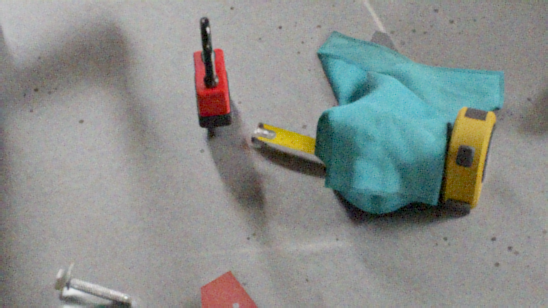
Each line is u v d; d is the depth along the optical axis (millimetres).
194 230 1265
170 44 1394
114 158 1315
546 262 1233
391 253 1244
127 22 1413
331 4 1417
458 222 1260
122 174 1304
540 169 1291
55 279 1241
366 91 1325
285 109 1342
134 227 1269
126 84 1366
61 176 1305
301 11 1413
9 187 1300
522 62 1365
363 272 1233
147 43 1396
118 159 1314
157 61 1382
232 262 1244
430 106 1298
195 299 1224
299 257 1245
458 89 1347
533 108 1332
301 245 1252
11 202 1290
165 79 1368
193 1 1426
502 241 1247
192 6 1422
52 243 1263
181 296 1226
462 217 1263
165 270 1242
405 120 1251
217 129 1331
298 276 1233
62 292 1207
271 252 1249
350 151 1237
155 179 1299
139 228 1269
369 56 1365
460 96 1341
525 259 1235
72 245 1261
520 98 1339
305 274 1234
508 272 1228
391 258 1241
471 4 1411
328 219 1267
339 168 1245
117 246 1258
